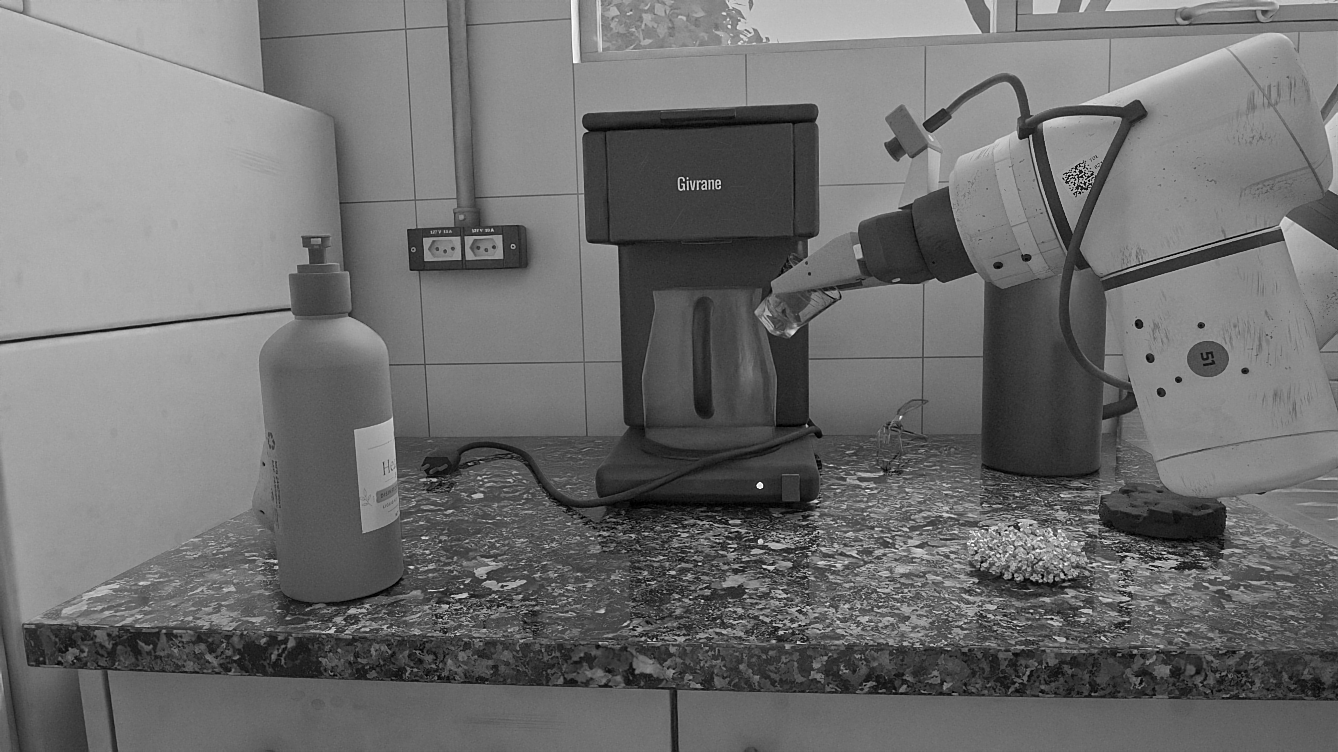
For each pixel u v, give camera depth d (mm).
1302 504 755
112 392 667
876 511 729
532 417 1086
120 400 676
